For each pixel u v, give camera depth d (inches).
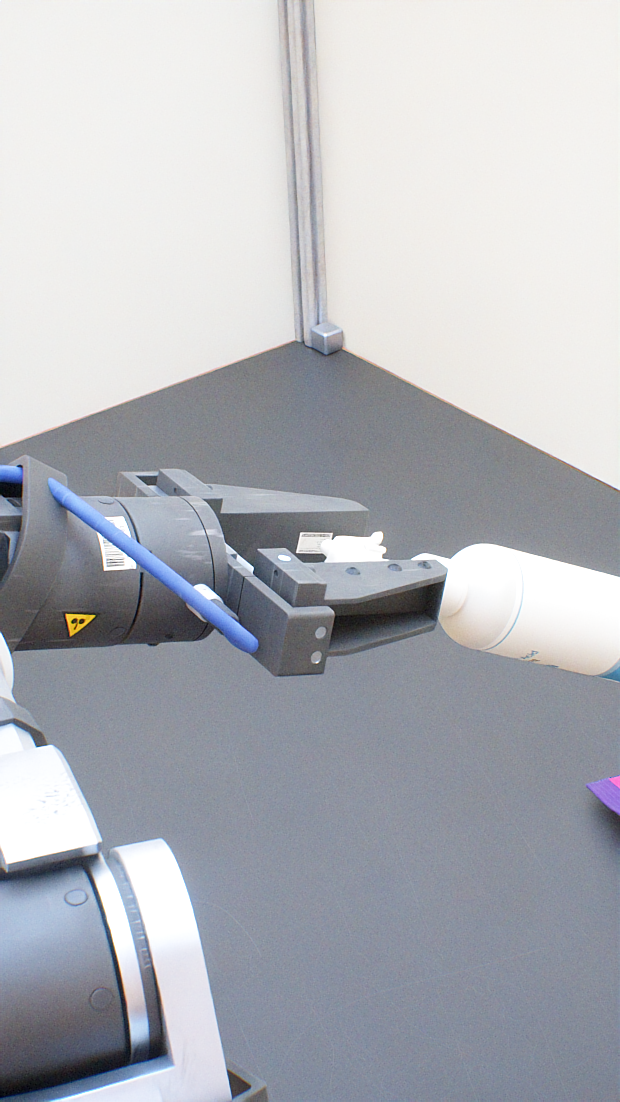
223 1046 47.90
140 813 54.77
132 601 35.69
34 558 34.61
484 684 58.70
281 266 74.67
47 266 69.30
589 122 62.59
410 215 70.28
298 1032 48.16
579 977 49.21
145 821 54.50
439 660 59.72
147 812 54.79
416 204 69.86
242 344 74.91
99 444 70.59
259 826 54.14
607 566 63.27
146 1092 25.43
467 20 65.18
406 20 67.33
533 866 52.44
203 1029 25.65
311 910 51.47
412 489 67.37
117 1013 25.59
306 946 50.45
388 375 73.67
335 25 70.10
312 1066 47.29
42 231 68.74
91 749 57.06
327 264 74.64
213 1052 25.66
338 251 73.91
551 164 64.38
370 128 70.42
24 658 60.67
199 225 72.11
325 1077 47.00
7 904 25.83
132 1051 25.97
